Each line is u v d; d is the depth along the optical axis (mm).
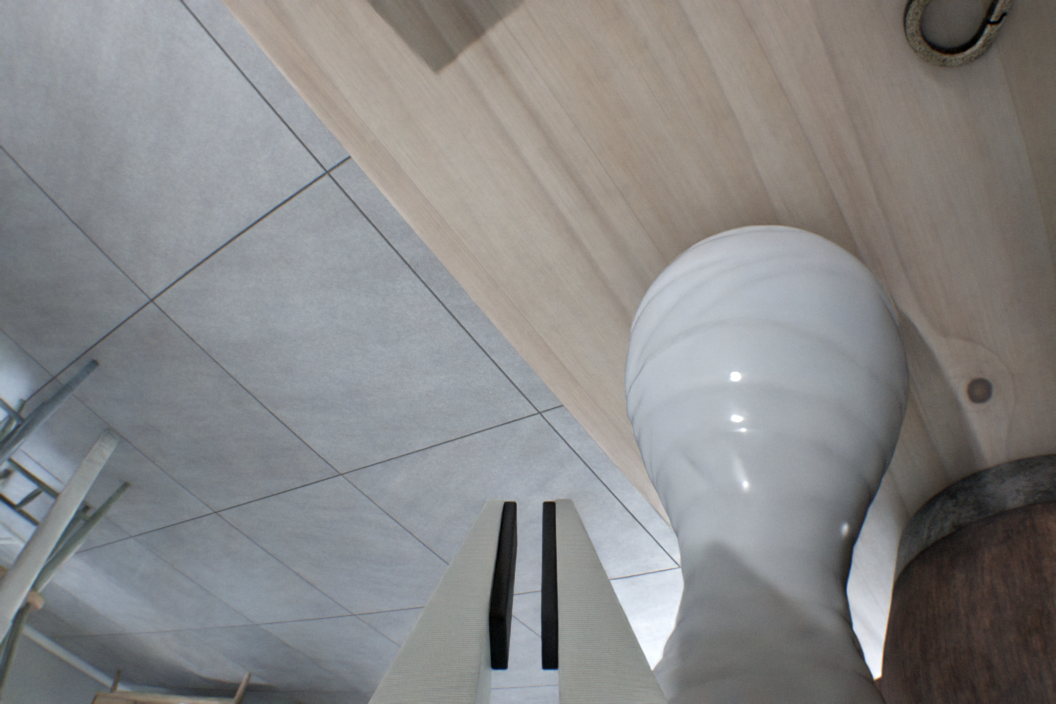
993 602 204
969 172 176
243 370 1513
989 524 228
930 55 153
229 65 1014
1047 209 177
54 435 1928
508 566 92
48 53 1039
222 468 1822
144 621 2971
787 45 164
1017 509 224
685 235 207
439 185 210
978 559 220
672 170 193
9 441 1408
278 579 2244
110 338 1535
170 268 1338
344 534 1926
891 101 168
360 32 180
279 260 1271
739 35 165
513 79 183
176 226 1259
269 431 1653
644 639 2037
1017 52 152
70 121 1130
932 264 197
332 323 1359
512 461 1549
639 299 226
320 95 195
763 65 169
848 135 176
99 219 1282
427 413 1490
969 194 180
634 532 1654
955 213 184
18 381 1766
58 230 1324
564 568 90
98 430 1840
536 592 1943
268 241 1245
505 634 81
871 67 163
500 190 207
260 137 1096
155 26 983
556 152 196
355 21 178
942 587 225
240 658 2982
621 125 187
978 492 242
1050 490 223
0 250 1403
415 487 1690
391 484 1702
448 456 1579
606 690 65
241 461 1775
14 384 1783
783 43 164
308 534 1972
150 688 3970
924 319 210
